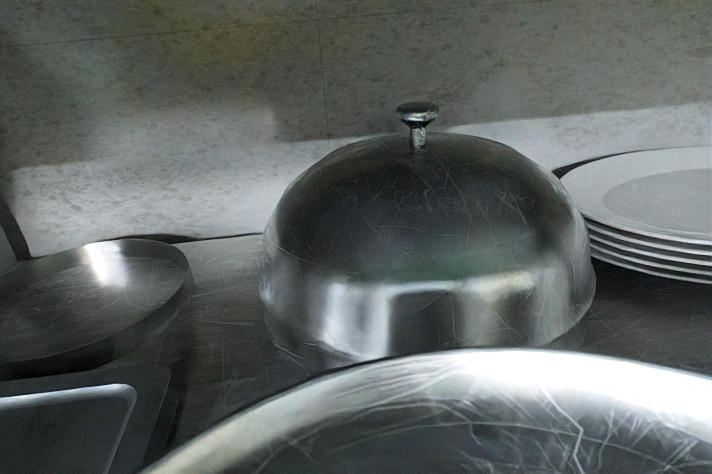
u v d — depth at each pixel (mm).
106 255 529
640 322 369
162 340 393
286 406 124
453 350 133
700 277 383
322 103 526
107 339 365
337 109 531
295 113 528
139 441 267
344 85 520
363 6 485
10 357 388
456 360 134
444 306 279
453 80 529
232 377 348
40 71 484
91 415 294
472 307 279
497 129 560
